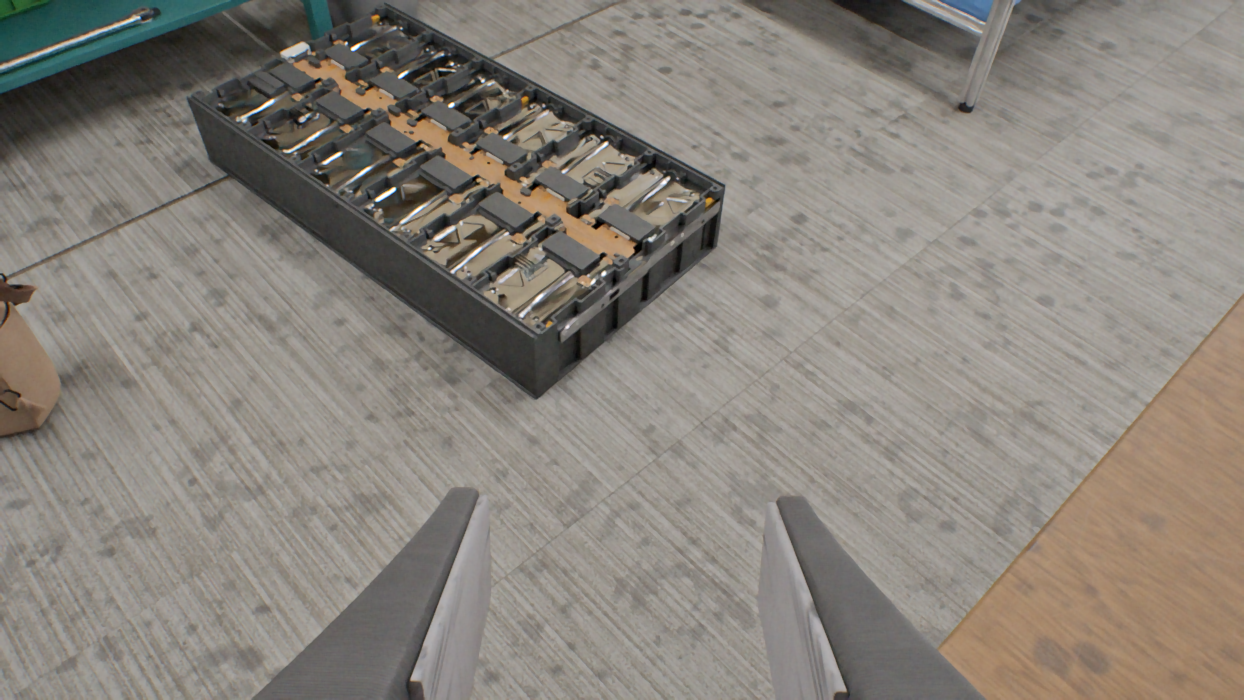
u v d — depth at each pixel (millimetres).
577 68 2212
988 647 350
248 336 1626
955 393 1591
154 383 1551
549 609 1310
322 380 1567
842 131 2079
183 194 1870
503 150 1754
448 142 1784
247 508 1400
